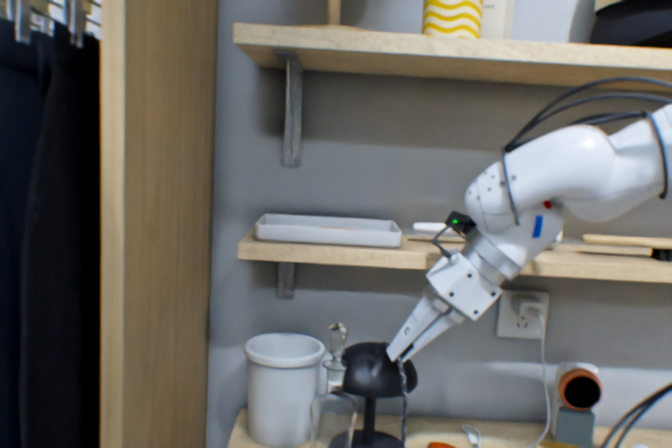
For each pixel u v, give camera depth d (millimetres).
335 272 1064
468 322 1080
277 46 750
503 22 879
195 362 972
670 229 1060
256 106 1021
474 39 748
